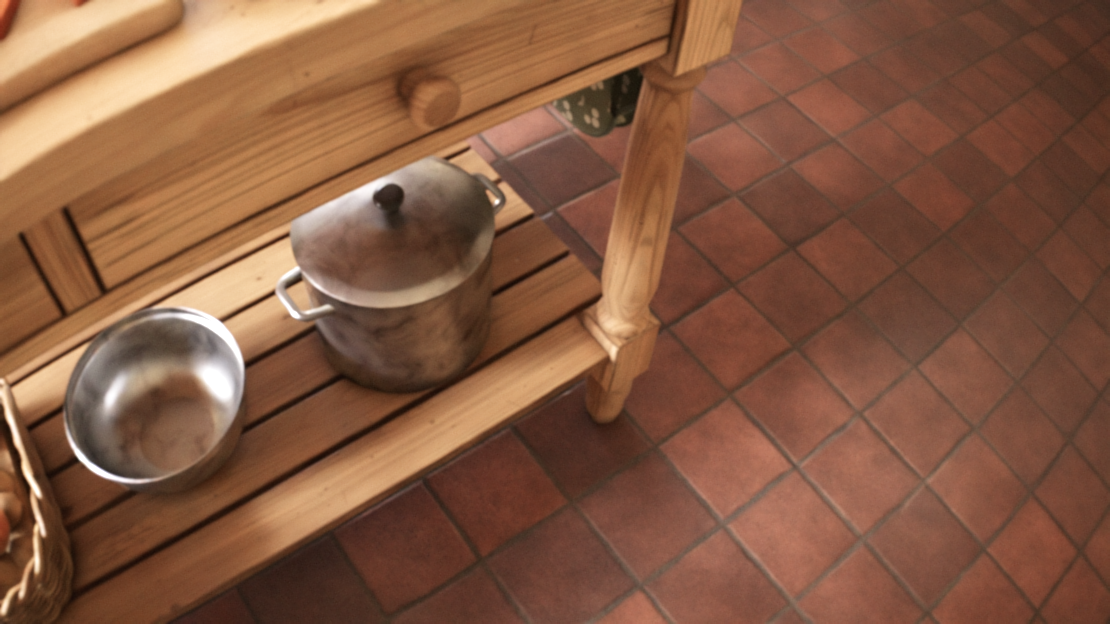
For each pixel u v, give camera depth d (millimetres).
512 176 1627
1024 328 1477
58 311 505
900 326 1463
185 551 924
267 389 1065
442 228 961
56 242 469
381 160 614
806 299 1487
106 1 413
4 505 825
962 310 1494
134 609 872
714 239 1559
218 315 1129
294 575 1142
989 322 1480
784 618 1139
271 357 1094
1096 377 1415
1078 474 1285
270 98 447
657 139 844
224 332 988
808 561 1193
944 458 1303
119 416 998
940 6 2168
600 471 1270
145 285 546
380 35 465
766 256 1542
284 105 521
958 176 1720
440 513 1216
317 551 1167
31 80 386
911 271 1543
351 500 983
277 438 1024
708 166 1675
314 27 433
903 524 1231
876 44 1998
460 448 1040
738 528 1223
